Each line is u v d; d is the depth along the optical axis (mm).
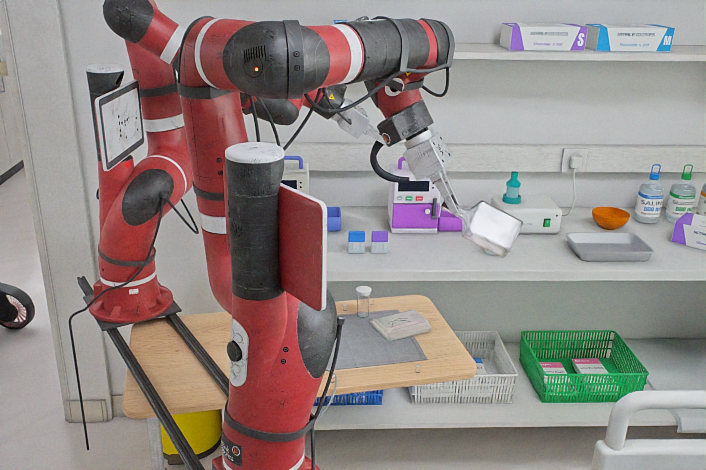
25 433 2658
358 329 1754
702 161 2440
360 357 1634
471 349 2603
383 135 1340
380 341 1701
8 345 3232
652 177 2345
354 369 1589
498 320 2701
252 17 2217
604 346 2630
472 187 2482
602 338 2620
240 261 984
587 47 2204
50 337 3304
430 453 2599
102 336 2602
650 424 2307
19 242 4340
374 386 1542
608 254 2062
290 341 1046
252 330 1016
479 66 2318
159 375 1550
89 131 2329
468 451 2615
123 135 1625
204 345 1670
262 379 1043
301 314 1059
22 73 2215
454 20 2256
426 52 1165
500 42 2224
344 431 2704
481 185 2481
